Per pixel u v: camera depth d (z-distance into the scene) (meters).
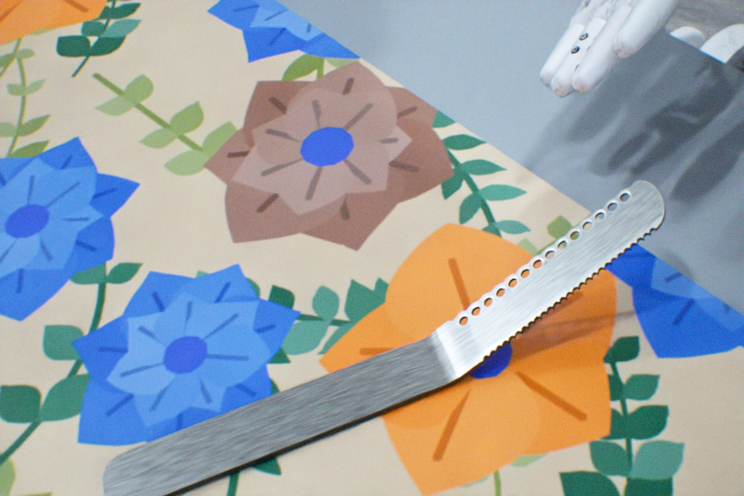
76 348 0.432
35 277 0.460
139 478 0.385
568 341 0.410
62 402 0.415
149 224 0.475
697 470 0.369
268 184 0.484
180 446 0.393
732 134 0.477
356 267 0.446
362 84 0.524
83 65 0.557
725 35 1.129
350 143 0.497
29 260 0.467
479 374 0.404
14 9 0.597
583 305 0.421
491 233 0.451
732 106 0.489
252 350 0.422
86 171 0.502
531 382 0.399
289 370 0.414
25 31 0.582
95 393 0.416
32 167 0.508
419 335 0.419
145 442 0.399
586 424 0.385
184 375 0.418
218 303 0.440
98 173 0.500
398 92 0.518
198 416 0.404
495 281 0.433
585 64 0.416
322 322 0.428
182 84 0.538
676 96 0.497
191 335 0.430
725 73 0.505
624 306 0.419
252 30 0.562
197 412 0.405
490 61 0.528
